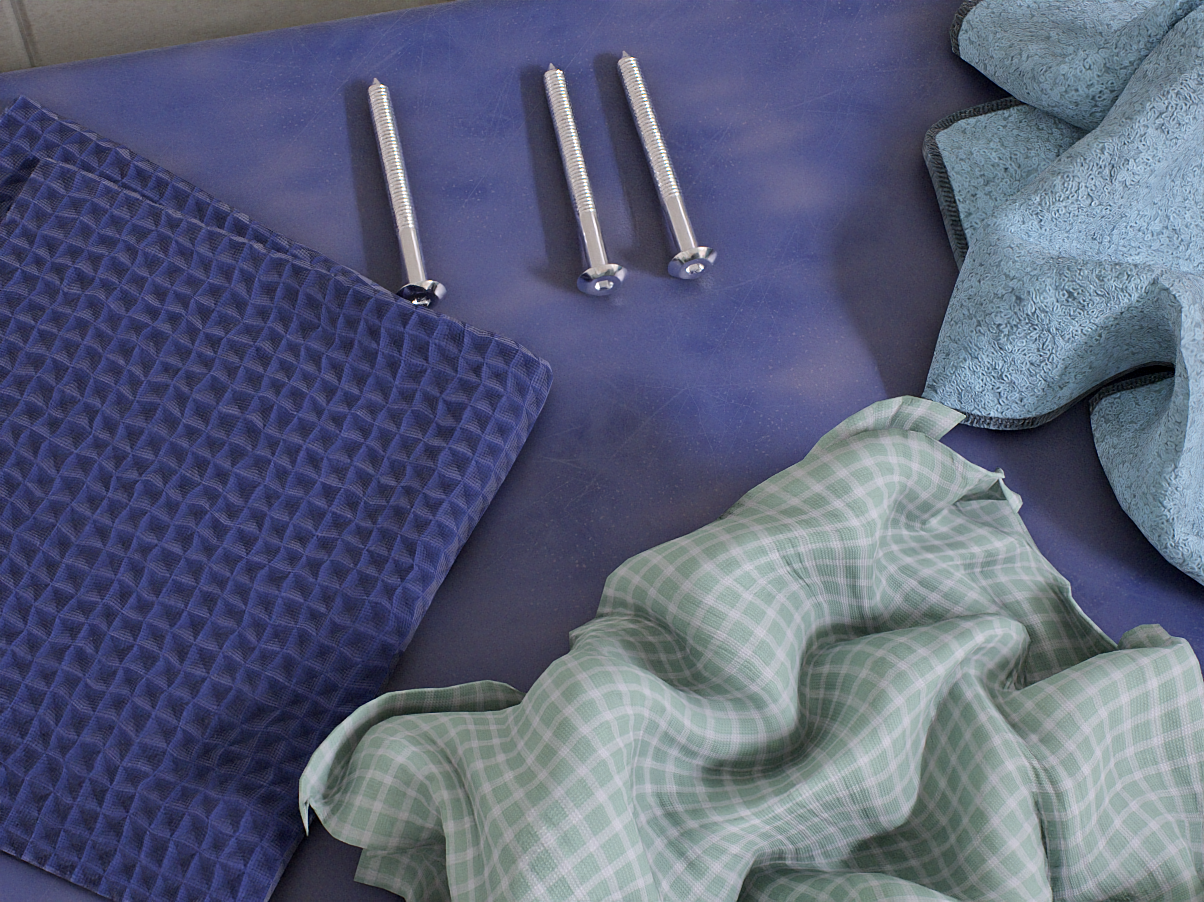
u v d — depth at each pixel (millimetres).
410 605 675
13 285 720
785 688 628
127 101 765
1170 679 631
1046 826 624
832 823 632
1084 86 738
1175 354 712
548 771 597
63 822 651
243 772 654
